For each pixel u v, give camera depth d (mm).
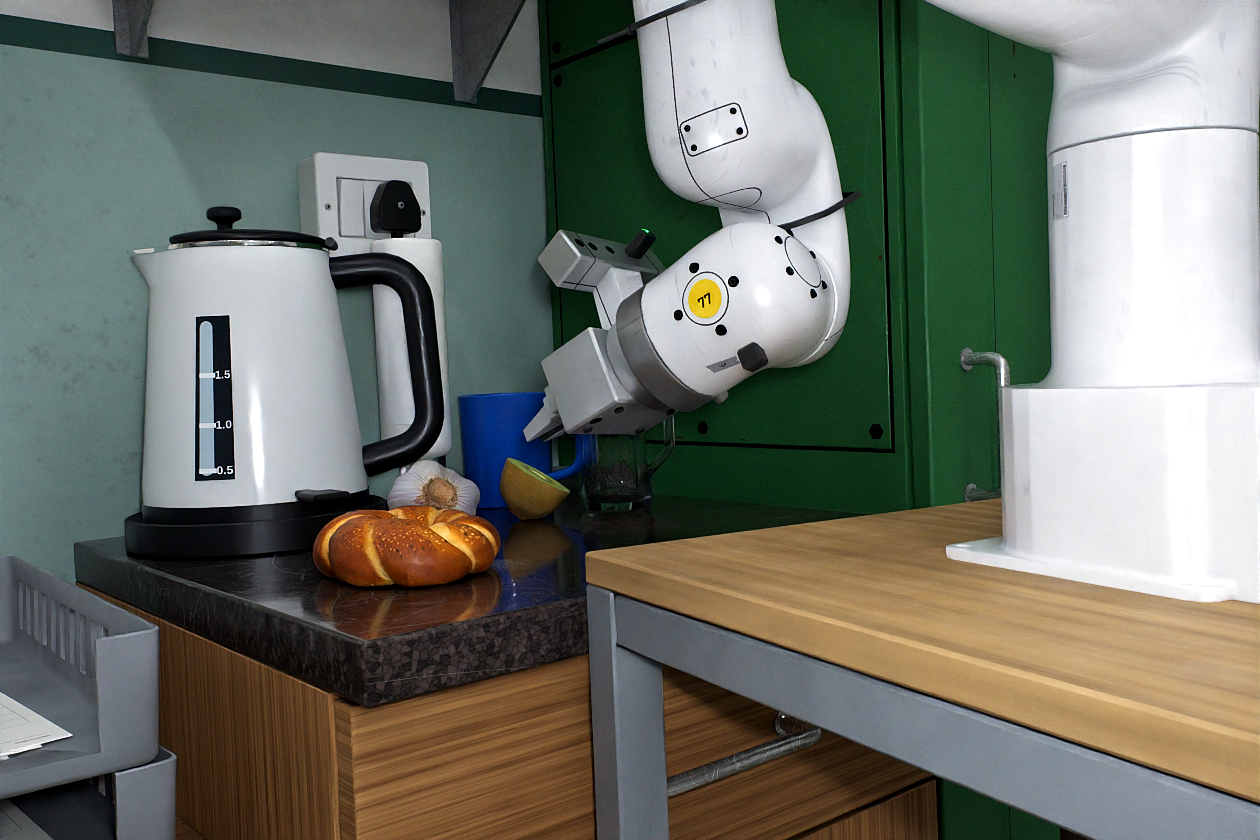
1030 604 407
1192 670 318
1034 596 420
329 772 531
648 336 629
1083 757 308
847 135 845
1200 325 443
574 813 596
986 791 339
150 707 543
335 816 531
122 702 535
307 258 803
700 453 991
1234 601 400
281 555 753
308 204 971
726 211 695
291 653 557
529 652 553
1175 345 444
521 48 1134
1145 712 288
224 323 767
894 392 828
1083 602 407
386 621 537
